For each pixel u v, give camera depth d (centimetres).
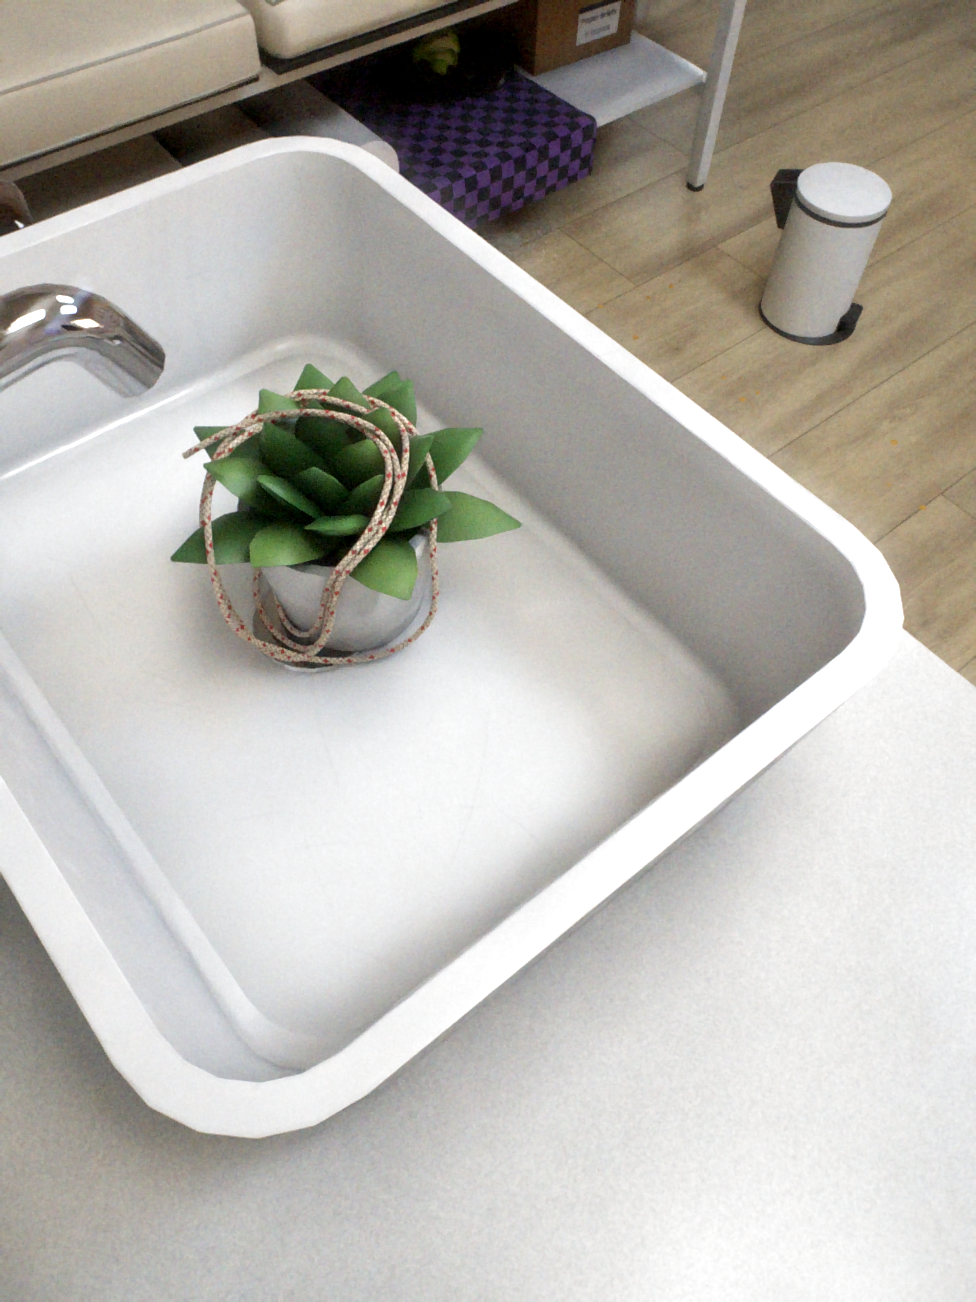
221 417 57.1
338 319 59.8
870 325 206.8
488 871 42.7
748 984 42.0
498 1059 40.1
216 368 58.6
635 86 208.4
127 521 52.6
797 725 35.1
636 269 214.5
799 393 194.8
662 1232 36.9
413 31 156.3
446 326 52.9
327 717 46.6
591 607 50.6
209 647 48.5
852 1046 40.8
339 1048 38.4
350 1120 38.6
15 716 42.4
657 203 228.1
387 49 213.3
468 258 49.3
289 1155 37.9
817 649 41.0
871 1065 40.4
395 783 44.8
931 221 227.8
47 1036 40.0
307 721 46.4
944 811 46.7
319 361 59.9
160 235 52.3
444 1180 37.6
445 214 50.9
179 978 35.9
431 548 43.0
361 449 41.1
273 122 181.2
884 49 271.1
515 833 43.7
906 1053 40.7
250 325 58.5
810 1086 39.9
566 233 220.8
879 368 199.6
